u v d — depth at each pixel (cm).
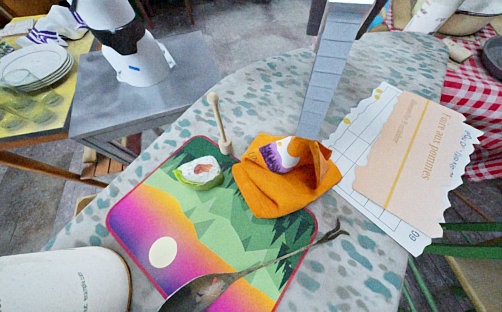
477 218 101.7
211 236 19.4
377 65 34.5
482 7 58.2
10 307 9.3
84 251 16.3
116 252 18.9
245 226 19.9
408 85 31.8
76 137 39.5
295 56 35.8
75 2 29.9
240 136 26.3
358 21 9.7
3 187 109.4
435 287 86.1
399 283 17.9
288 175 22.6
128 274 17.6
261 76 32.8
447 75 46.3
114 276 16.1
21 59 55.4
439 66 34.5
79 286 12.9
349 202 21.6
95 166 84.3
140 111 42.4
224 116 28.1
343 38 10.2
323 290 17.4
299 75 33.0
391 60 35.3
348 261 18.6
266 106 29.2
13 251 92.8
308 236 19.5
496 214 102.9
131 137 86.8
